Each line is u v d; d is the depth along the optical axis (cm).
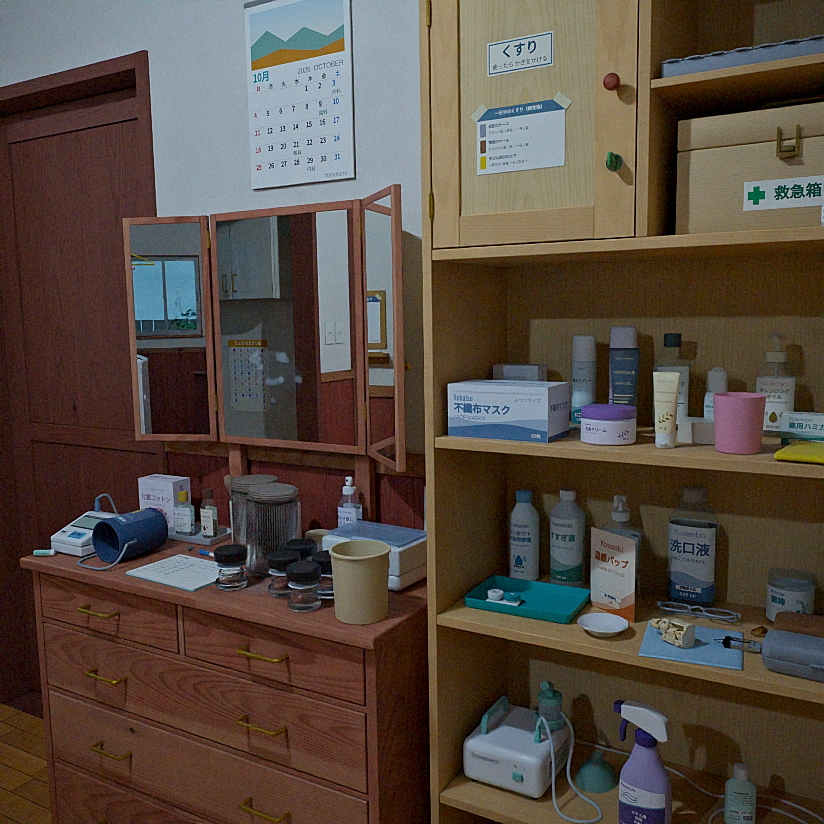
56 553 187.0
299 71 184.7
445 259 135.0
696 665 121.9
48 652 187.9
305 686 148.6
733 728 150.2
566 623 138.3
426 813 158.7
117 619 173.8
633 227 118.7
